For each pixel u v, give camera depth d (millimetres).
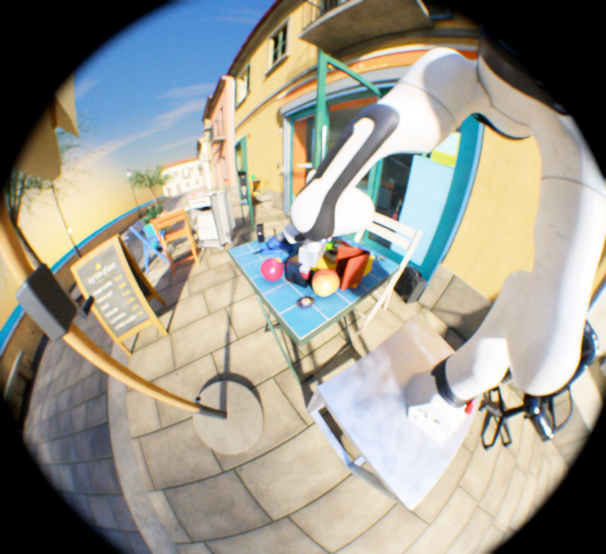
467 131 463
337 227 246
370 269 602
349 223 256
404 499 103
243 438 587
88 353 99
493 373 117
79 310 102
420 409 250
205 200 1602
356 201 248
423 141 108
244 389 812
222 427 603
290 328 395
